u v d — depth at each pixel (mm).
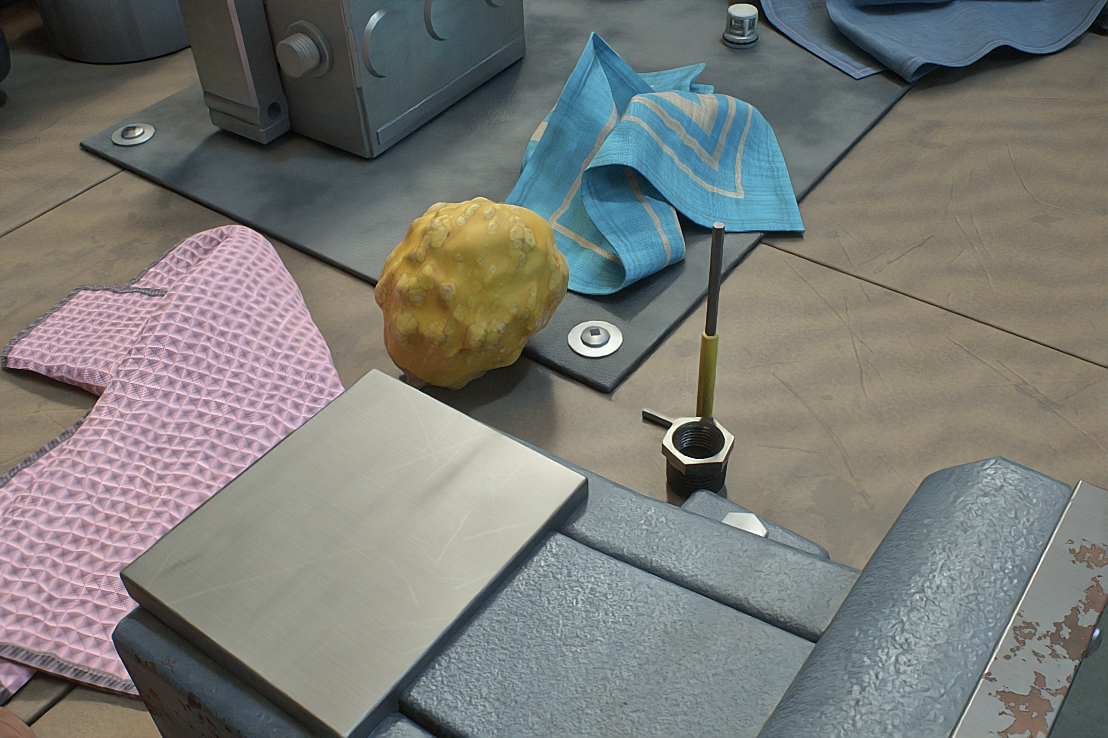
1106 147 531
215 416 382
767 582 222
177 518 357
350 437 261
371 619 222
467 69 570
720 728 197
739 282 461
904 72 571
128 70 628
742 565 228
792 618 214
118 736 314
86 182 539
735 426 398
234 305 411
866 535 359
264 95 529
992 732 161
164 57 639
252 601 227
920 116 559
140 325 439
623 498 251
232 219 510
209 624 223
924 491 209
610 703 205
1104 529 188
